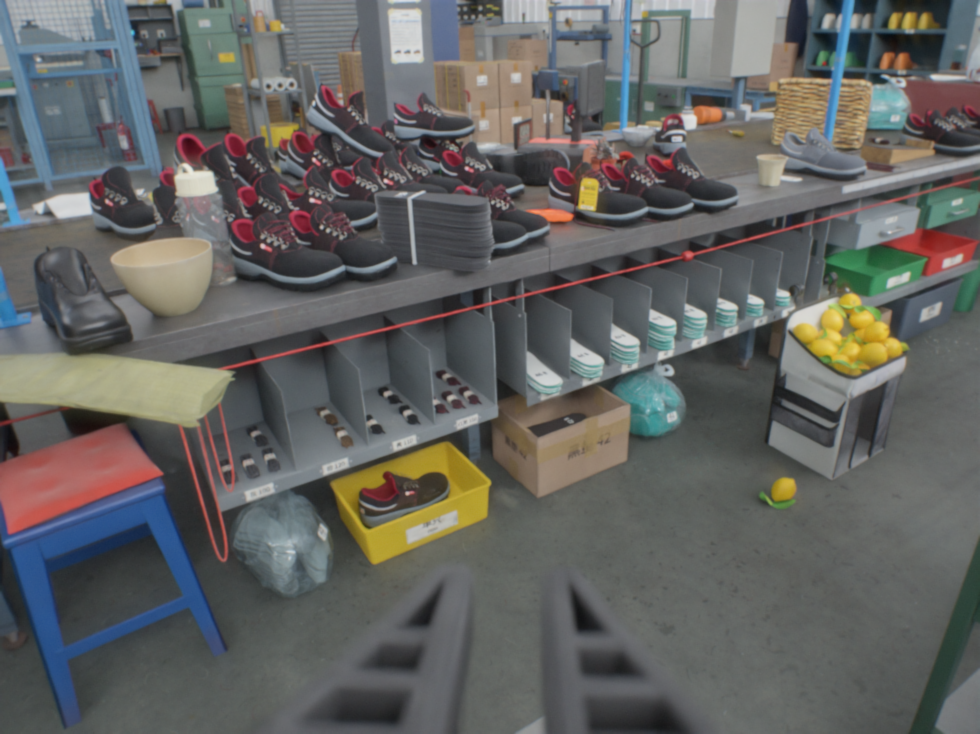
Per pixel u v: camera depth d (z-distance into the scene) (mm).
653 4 7971
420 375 1708
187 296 1326
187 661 1527
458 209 1487
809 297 2439
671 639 1547
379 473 1990
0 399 1053
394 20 4195
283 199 1750
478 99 6197
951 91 3485
